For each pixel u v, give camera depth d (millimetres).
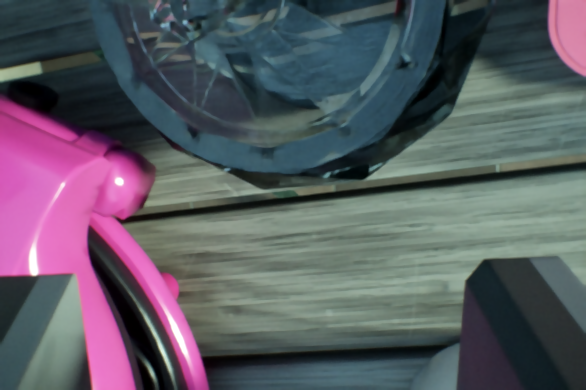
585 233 274
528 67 267
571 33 248
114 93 317
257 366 328
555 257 83
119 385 250
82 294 250
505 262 82
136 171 285
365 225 298
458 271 291
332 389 318
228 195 313
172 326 291
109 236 290
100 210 276
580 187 271
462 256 289
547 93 267
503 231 282
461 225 286
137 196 295
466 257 289
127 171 279
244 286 319
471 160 280
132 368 262
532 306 73
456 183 286
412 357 307
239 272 319
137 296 286
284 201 312
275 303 317
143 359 290
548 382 63
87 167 250
